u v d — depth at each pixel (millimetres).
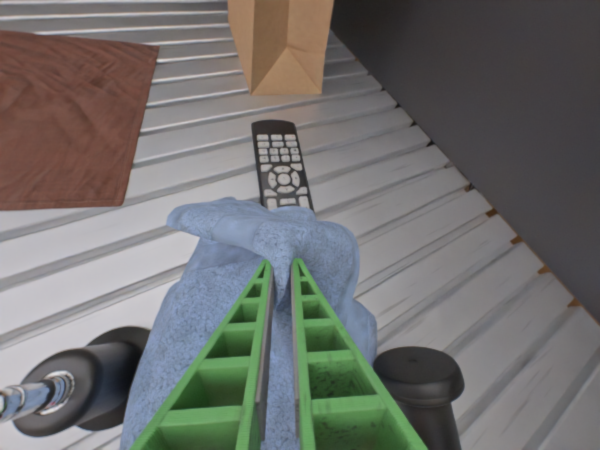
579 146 200
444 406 135
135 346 142
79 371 102
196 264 155
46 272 176
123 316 163
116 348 127
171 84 278
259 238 95
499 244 255
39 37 273
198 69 300
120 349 128
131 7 337
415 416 137
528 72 212
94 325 157
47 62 257
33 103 229
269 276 87
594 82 181
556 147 213
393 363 157
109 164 213
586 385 200
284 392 119
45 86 241
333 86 336
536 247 255
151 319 165
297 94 313
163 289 175
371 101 336
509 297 240
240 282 141
